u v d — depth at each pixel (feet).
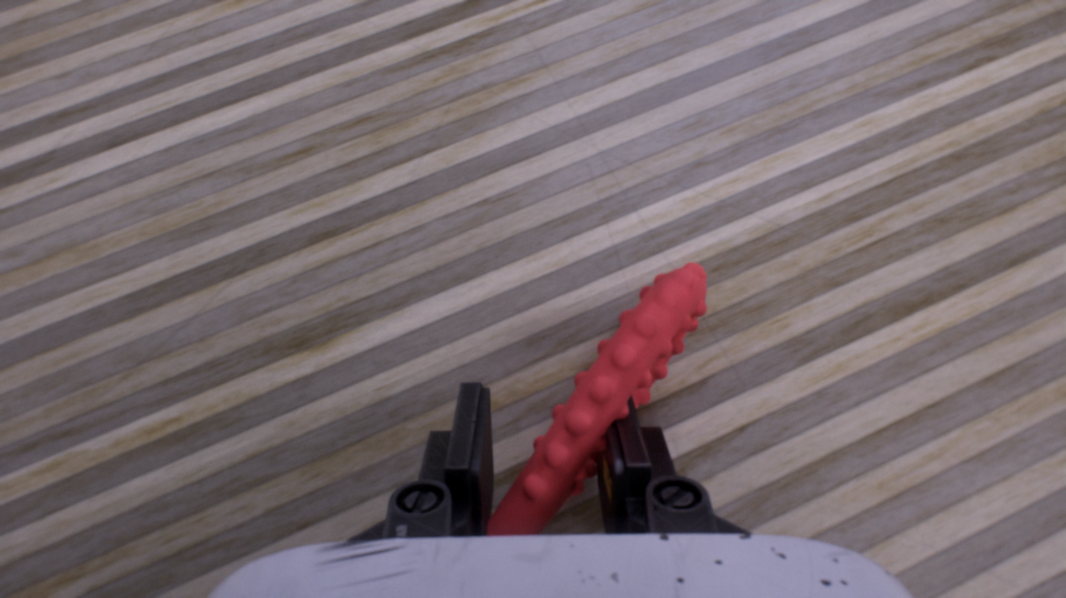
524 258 0.722
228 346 0.696
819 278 0.701
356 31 0.851
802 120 0.775
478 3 0.861
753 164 0.756
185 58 0.844
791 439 0.640
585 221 0.736
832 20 0.829
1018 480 0.618
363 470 0.643
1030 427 0.636
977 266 0.699
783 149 0.762
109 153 0.794
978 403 0.646
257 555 0.618
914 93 0.784
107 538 0.628
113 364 0.694
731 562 0.316
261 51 0.844
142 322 0.710
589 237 0.729
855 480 0.623
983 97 0.778
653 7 0.847
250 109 0.810
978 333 0.672
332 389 0.675
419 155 0.777
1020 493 0.614
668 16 0.841
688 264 0.554
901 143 0.759
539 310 0.699
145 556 0.621
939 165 0.746
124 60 0.847
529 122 0.788
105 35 0.864
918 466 0.626
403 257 0.728
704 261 0.713
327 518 0.628
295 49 0.843
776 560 0.317
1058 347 0.664
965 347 0.667
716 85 0.798
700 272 0.550
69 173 0.785
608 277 0.710
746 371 0.666
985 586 0.586
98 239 0.750
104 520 0.635
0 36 0.870
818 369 0.664
